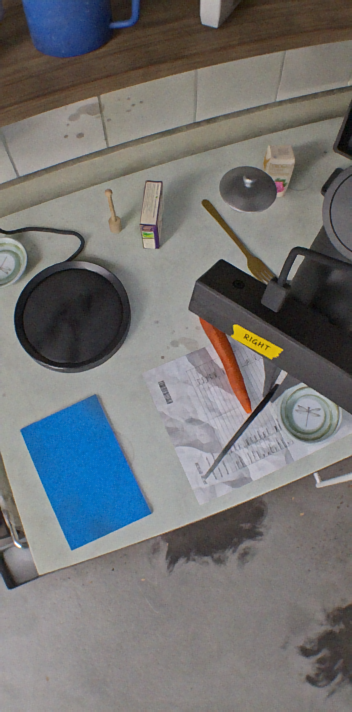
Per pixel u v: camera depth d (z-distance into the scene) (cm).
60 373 76.3
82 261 80.3
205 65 47.2
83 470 70.8
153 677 135.4
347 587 143.8
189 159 89.9
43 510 69.2
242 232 84.3
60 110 70.9
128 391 75.2
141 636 140.2
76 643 139.4
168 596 144.6
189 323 78.8
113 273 82.0
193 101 79.1
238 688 133.6
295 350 27.7
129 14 48.2
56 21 41.4
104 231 84.8
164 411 73.9
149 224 76.7
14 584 145.7
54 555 67.0
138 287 81.0
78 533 67.7
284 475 70.5
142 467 71.2
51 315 77.9
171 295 80.5
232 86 78.7
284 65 77.6
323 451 71.5
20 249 81.9
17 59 46.1
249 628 140.5
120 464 71.0
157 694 133.4
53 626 141.2
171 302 80.0
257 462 71.1
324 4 49.1
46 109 45.4
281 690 132.8
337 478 94.8
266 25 47.3
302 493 154.8
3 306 80.3
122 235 84.5
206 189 87.5
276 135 91.8
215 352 77.0
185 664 136.9
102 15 43.1
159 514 68.9
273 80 80.3
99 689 134.0
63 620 141.9
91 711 131.2
